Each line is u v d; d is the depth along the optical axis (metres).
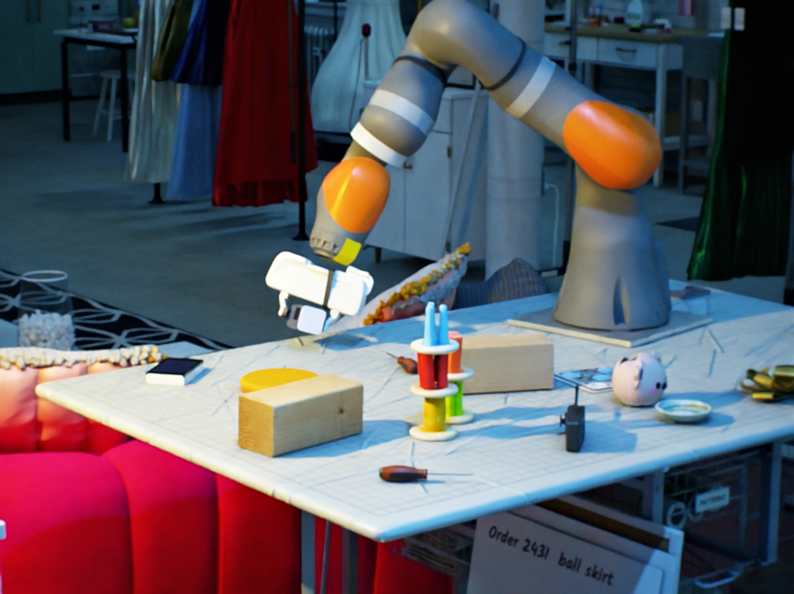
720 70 7.450
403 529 2.947
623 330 4.085
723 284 9.083
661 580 3.358
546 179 12.013
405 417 3.505
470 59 3.978
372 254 9.761
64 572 4.149
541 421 3.479
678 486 3.575
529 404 3.587
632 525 3.421
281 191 10.434
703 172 12.098
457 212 9.057
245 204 10.348
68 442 4.316
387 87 3.988
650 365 3.544
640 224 4.118
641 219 4.130
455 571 3.977
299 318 3.922
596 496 3.616
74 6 15.661
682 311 4.260
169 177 11.029
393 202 9.331
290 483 3.139
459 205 9.057
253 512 4.422
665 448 3.321
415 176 9.178
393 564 4.721
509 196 8.872
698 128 12.086
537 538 3.590
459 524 3.824
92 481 4.185
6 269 9.404
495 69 3.994
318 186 11.756
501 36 3.983
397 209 9.313
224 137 10.102
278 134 10.290
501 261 8.944
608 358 3.914
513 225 8.896
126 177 10.942
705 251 7.507
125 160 12.750
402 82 3.982
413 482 3.143
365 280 3.953
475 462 3.246
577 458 3.267
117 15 15.907
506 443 3.350
